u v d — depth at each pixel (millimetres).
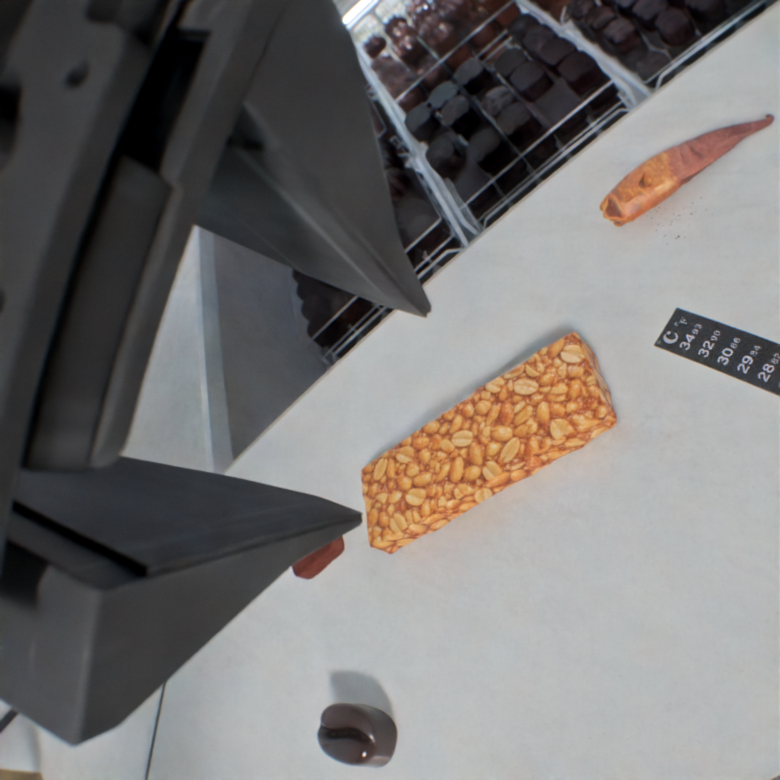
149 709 380
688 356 241
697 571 215
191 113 55
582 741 220
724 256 245
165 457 462
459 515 282
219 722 335
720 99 269
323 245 103
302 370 596
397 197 559
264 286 629
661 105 288
